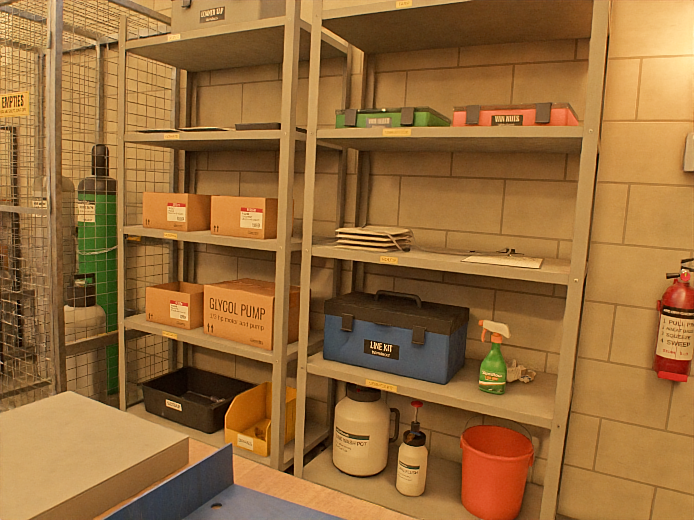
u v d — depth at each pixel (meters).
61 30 1.913
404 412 2.070
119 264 2.157
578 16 1.437
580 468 1.764
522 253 1.798
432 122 1.574
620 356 1.675
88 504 0.324
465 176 1.869
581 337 1.728
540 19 1.484
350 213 2.106
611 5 1.574
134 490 0.358
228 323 1.966
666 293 1.527
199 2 1.930
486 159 1.828
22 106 2.038
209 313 2.017
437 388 1.574
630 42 1.578
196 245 2.527
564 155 1.704
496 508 1.579
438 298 1.960
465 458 1.640
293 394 2.169
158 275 2.675
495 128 1.382
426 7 1.451
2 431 0.387
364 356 1.725
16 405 2.458
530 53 1.724
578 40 1.649
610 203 1.650
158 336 2.717
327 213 2.158
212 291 1.999
